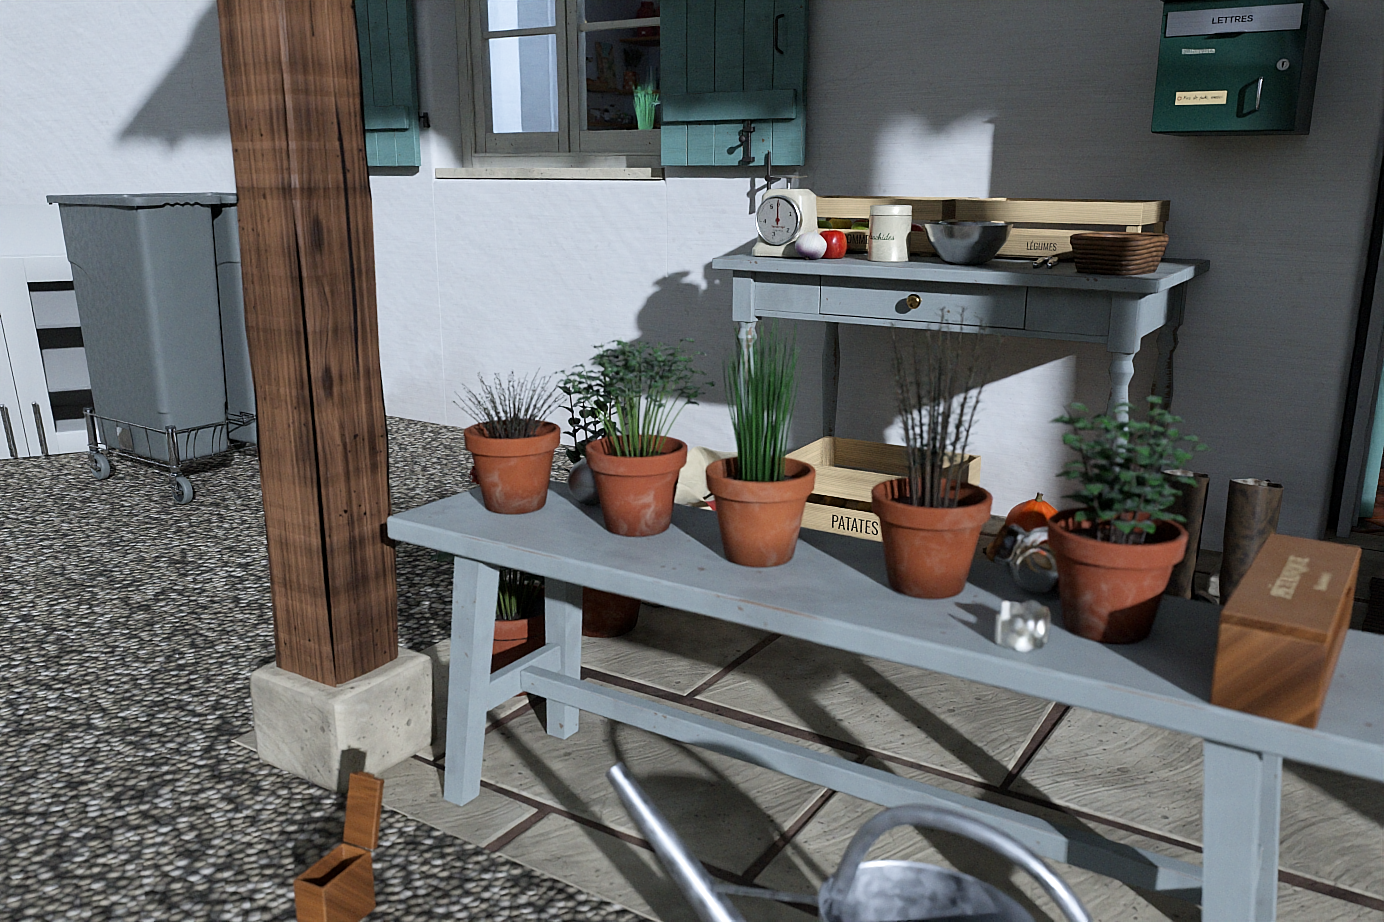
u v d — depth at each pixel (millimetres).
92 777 1825
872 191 3199
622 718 1692
